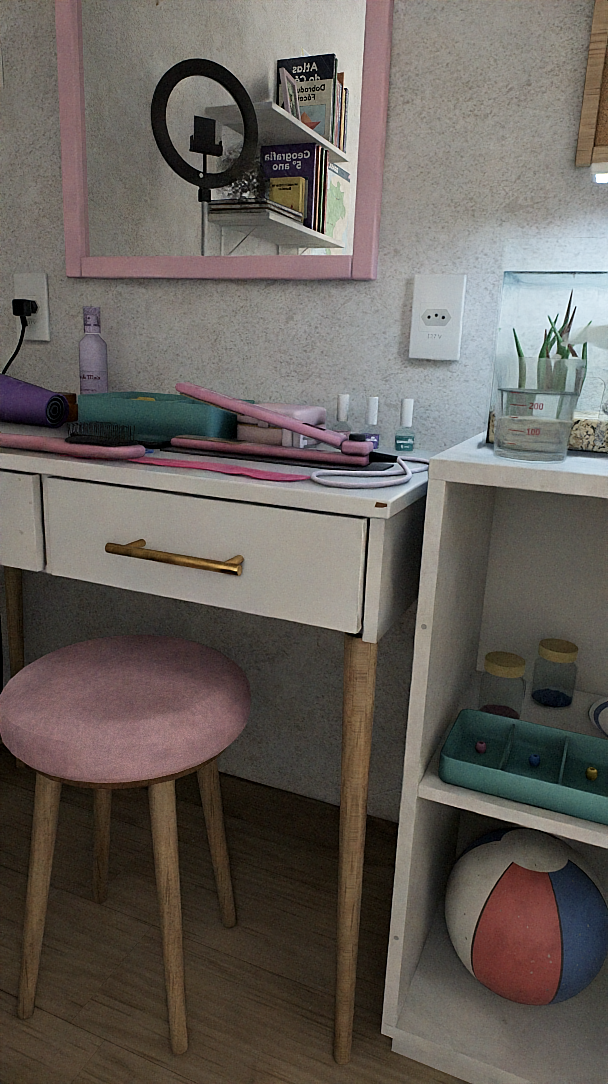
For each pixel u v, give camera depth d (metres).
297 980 1.059
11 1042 0.948
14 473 0.909
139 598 1.402
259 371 1.199
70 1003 1.007
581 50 0.926
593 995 0.974
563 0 0.922
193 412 1.058
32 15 1.216
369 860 1.314
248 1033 0.975
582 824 0.772
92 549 0.886
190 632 1.372
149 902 1.194
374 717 1.258
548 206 0.980
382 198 1.062
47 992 1.023
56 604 1.490
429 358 1.076
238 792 1.397
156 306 1.246
